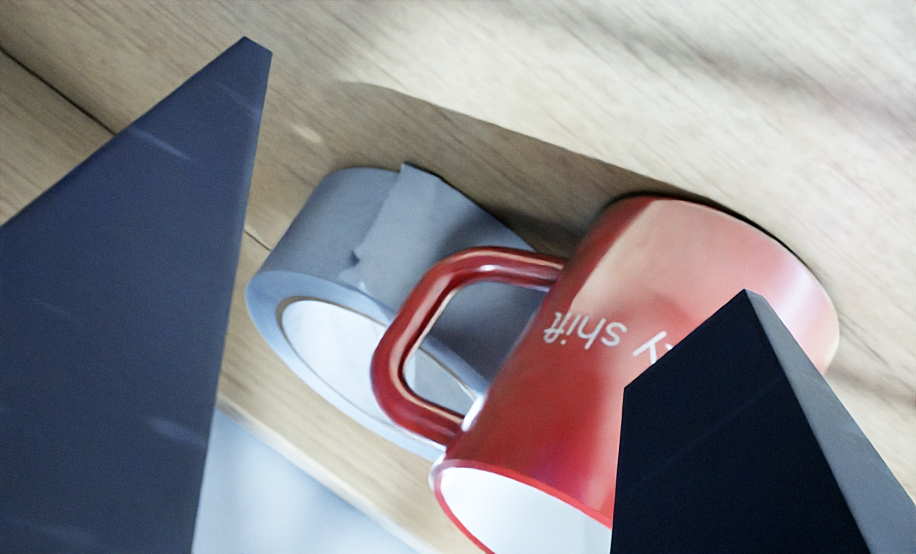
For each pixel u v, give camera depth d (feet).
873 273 1.375
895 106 1.181
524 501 1.521
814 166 1.296
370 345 1.903
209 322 0.181
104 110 1.965
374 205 1.667
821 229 1.363
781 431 0.258
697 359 0.281
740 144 1.326
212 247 0.192
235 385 1.982
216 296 0.186
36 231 0.174
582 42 1.327
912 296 1.371
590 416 1.311
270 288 1.724
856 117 1.216
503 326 1.633
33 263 0.170
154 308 0.177
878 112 1.197
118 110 1.943
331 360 1.874
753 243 1.392
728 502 0.263
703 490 0.269
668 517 0.274
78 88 1.953
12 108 1.962
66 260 0.173
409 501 2.027
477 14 1.374
